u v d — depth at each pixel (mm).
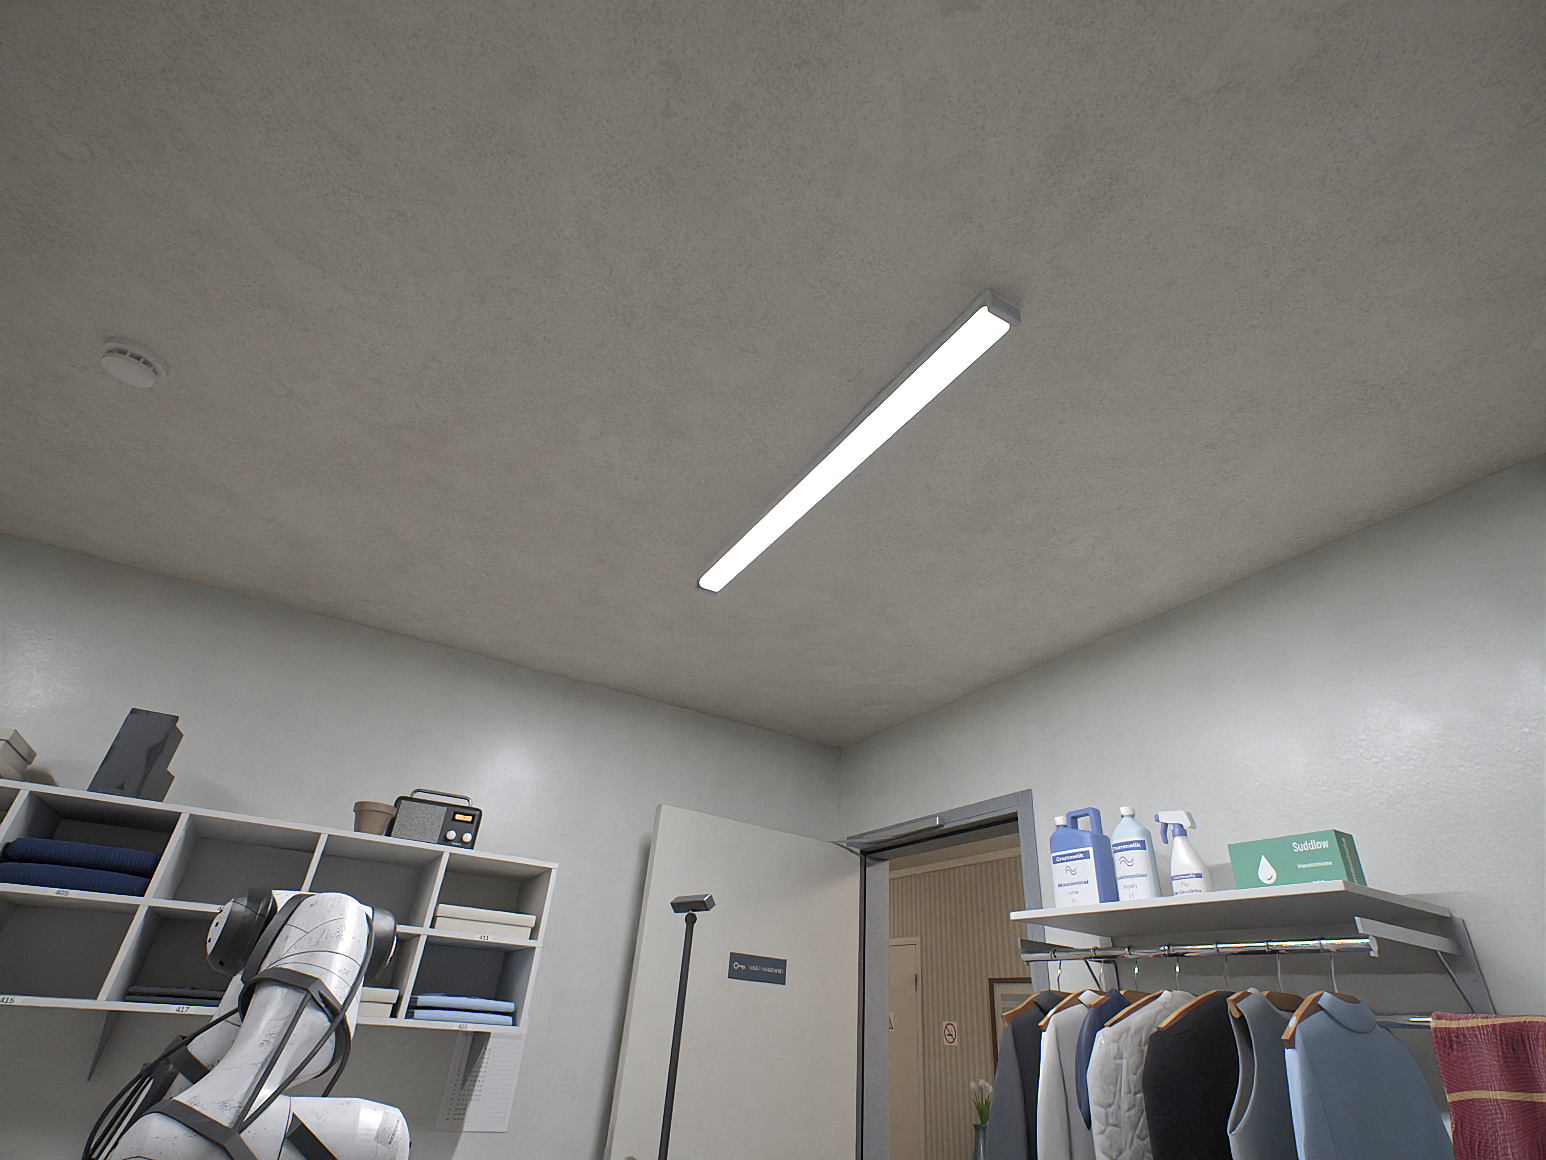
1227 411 1579
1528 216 1195
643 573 2314
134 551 2422
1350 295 1330
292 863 2397
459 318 1511
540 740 2921
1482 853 1516
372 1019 2030
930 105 1109
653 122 1157
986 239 1283
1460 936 1502
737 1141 2499
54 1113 1977
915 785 3039
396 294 1472
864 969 3041
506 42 1079
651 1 1023
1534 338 1383
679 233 1313
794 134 1157
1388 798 1672
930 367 1467
